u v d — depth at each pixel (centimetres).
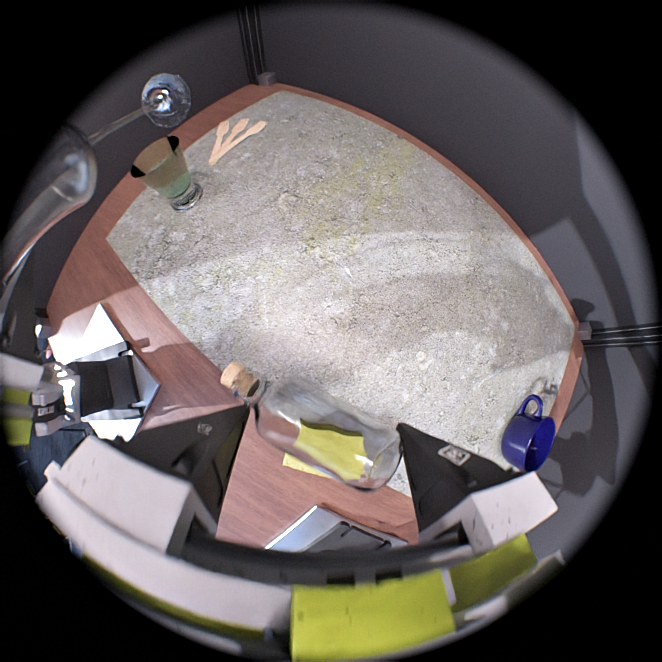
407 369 28.3
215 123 30.3
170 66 13.8
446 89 18.2
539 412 22.7
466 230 31.0
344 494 26.5
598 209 13.2
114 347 24.0
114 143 19.4
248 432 26.5
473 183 32.7
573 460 21.0
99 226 26.9
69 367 16.9
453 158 31.5
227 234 28.2
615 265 15.4
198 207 28.3
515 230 32.6
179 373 26.4
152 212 27.7
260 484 25.9
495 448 28.3
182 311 27.0
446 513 5.2
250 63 25.0
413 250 29.8
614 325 21.5
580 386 29.2
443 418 28.1
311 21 12.4
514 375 29.6
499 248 31.4
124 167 26.2
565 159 13.0
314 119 31.3
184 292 27.2
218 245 28.0
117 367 23.8
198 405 26.3
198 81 22.1
